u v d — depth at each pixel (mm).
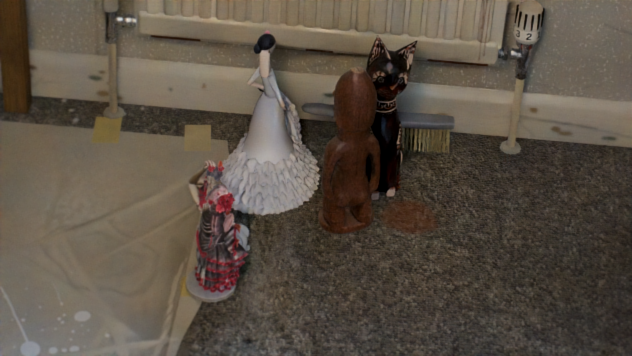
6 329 2413
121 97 2930
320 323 2478
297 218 2692
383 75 2620
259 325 2464
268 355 2410
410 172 2825
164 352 2397
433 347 2452
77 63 2895
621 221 2751
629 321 2535
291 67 2893
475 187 2802
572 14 2802
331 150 2582
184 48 2881
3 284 2497
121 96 2929
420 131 2868
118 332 2420
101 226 2633
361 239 2658
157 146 2831
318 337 2451
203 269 2482
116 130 2861
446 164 2853
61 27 2868
